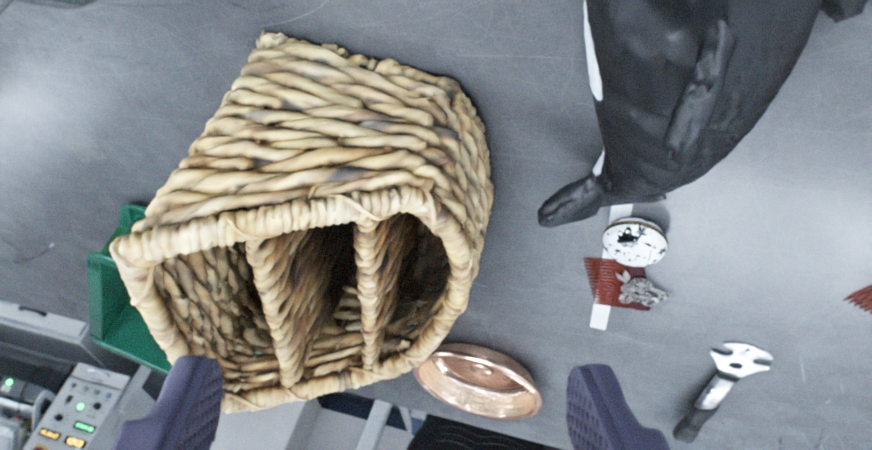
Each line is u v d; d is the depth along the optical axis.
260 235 0.533
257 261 0.579
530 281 0.865
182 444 0.178
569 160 0.677
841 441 0.941
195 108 0.794
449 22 0.591
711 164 0.528
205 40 0.700
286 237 0.624
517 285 0.881
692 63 0.441
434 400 1.267
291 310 0.708
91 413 3.286
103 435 3.268
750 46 0.420
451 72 0.634
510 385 1.116
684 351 0.883
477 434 2.216
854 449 0.947
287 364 0.755
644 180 0.569
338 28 0.634
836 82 0.526
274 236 0.544
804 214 0.640
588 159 0.668
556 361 1.008
